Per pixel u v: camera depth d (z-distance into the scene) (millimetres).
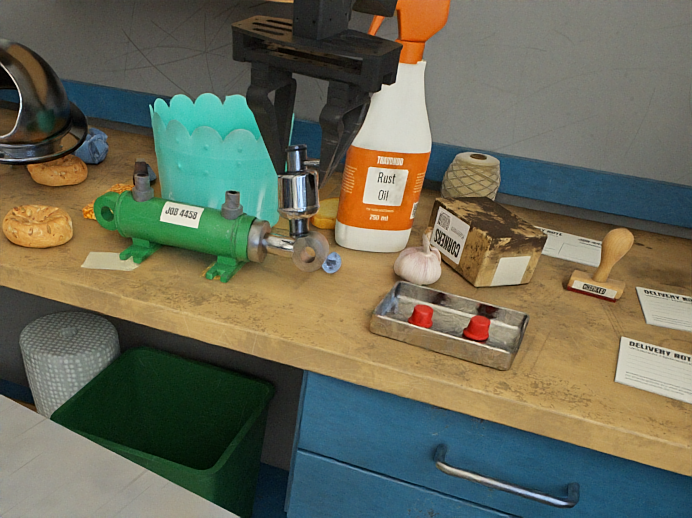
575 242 827
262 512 1387
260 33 478
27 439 556
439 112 904
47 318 1219
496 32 817
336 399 646
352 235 746
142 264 689
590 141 856
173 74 1016
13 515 486
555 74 822
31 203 806
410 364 567
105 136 951
